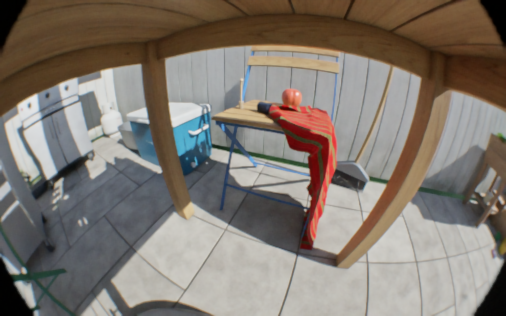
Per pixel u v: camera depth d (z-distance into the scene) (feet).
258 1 0.544
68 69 0.439
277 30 0.755
